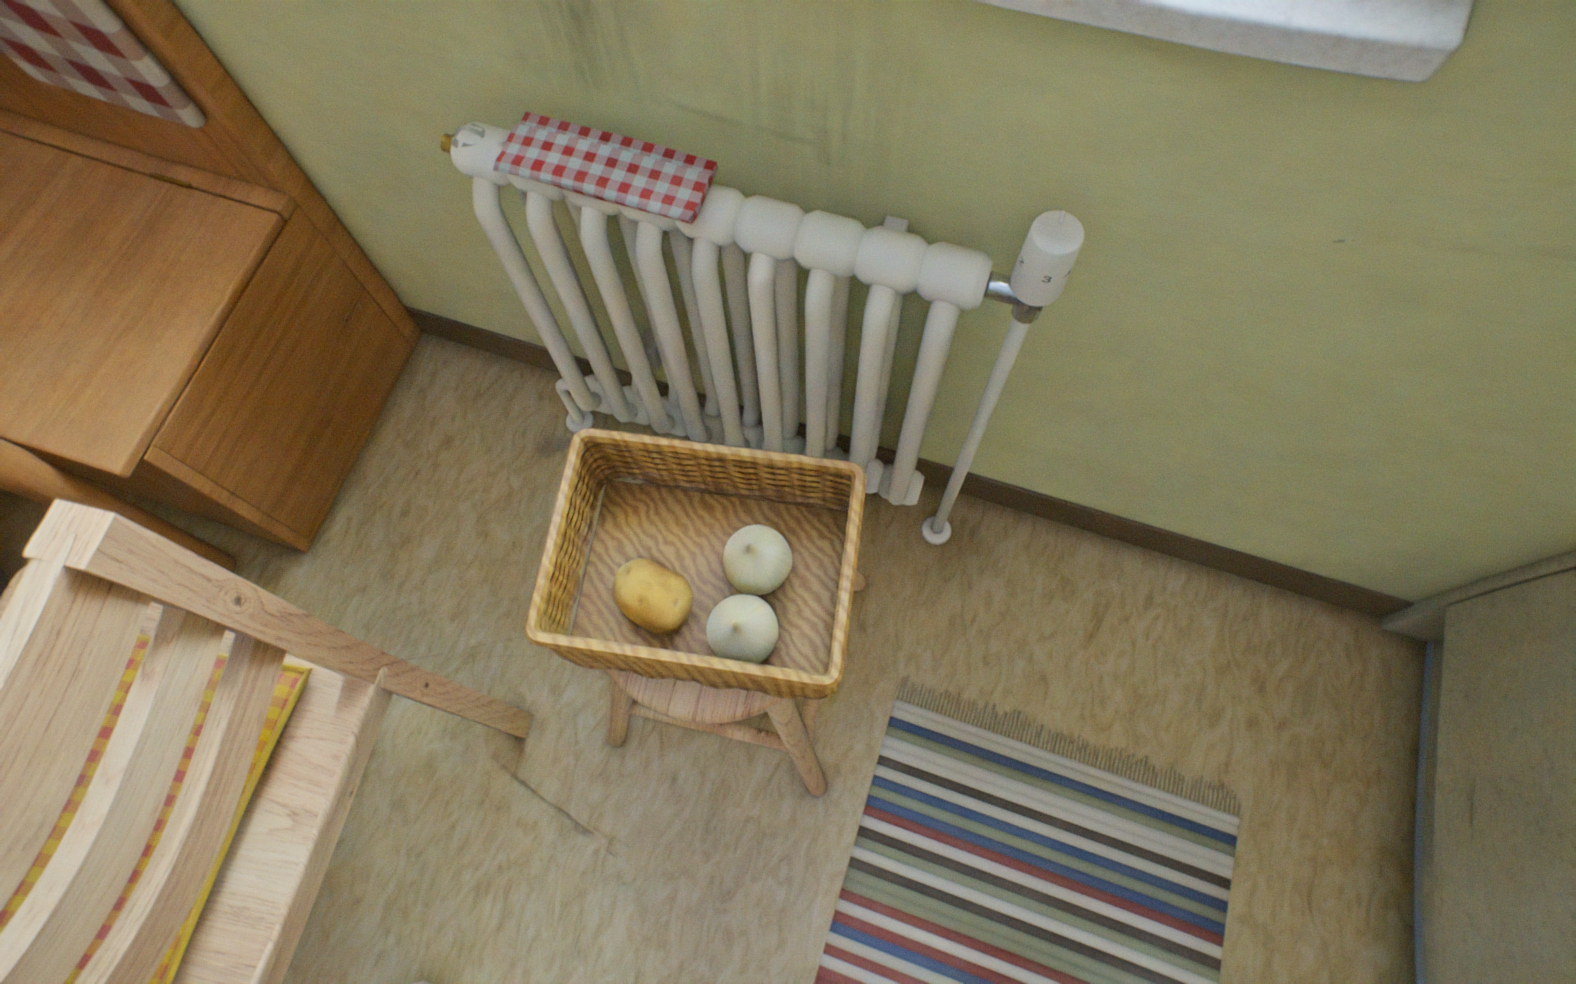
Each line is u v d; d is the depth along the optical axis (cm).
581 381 133.8
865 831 134.8
